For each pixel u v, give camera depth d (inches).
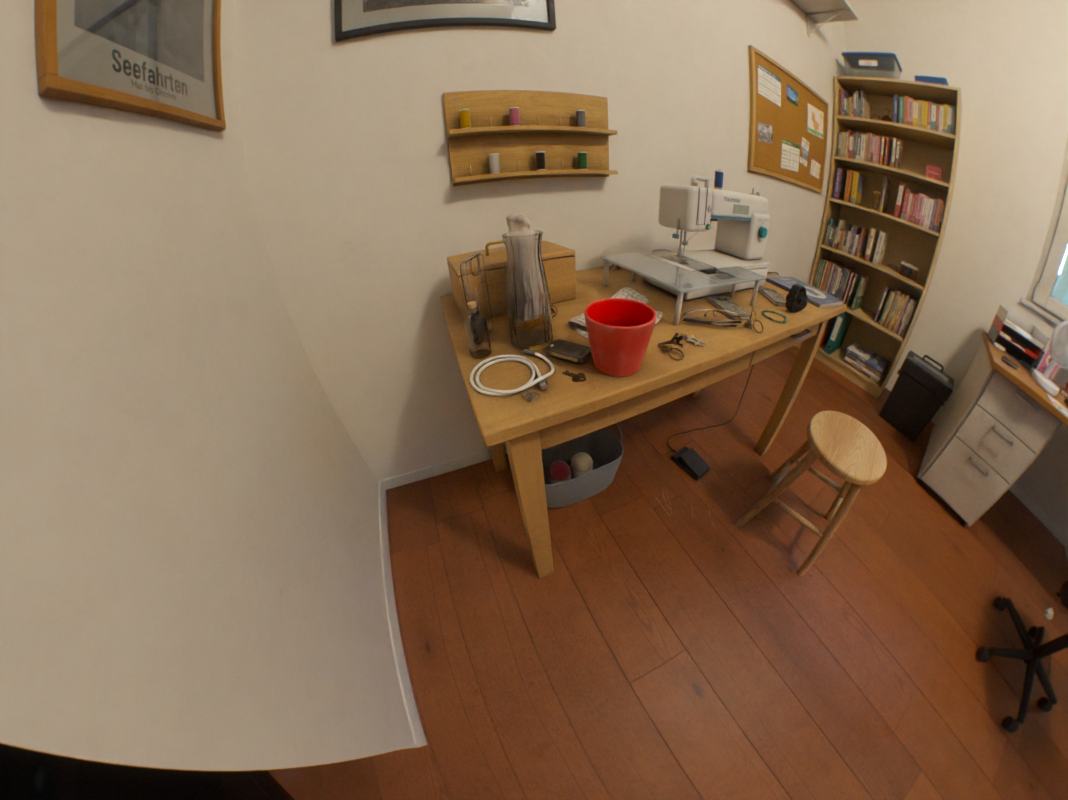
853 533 29.43
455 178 25.60
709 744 14.11
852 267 57.54
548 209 33.08
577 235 36.19
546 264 26.51
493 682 22.71
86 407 3.59
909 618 15.26
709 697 18.66
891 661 12.40
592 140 29.62
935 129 18.21
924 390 35.29
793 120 36.19
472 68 21.40
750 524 35.71
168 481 7.75
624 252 39.98
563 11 19.68
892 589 19.91
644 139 31.89
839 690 13.34
